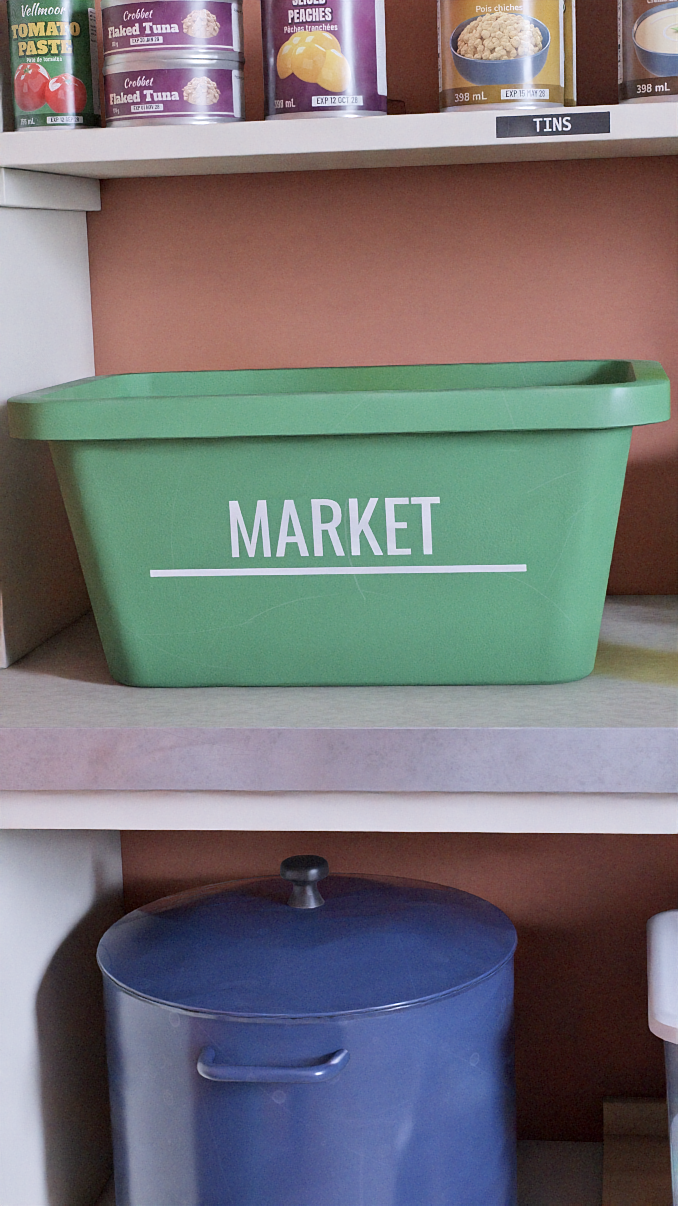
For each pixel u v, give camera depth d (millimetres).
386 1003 1167
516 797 1059
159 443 1106
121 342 1434
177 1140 1200
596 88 1356
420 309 1399
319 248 1402
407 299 1399
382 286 1400
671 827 1049
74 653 1270
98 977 1432
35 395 1141
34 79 1208
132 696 1138
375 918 1258
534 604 1111
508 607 1113
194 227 1412
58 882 1335
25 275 1275
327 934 1232
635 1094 1476
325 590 1123
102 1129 1439
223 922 1261
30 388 1283
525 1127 1493
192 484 1112
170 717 1083
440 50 1172
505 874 1461
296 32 1161
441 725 1043
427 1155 1195
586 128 1126
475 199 1381
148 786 1065
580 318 1384
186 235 1414
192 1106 1189
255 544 1118
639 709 1063
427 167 1382
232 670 1146
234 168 1321
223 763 1057
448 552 1107
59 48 1205
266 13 1175
